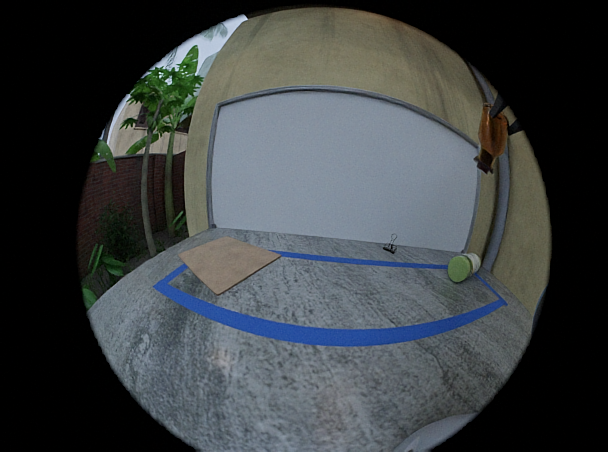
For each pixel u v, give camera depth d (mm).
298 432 56
